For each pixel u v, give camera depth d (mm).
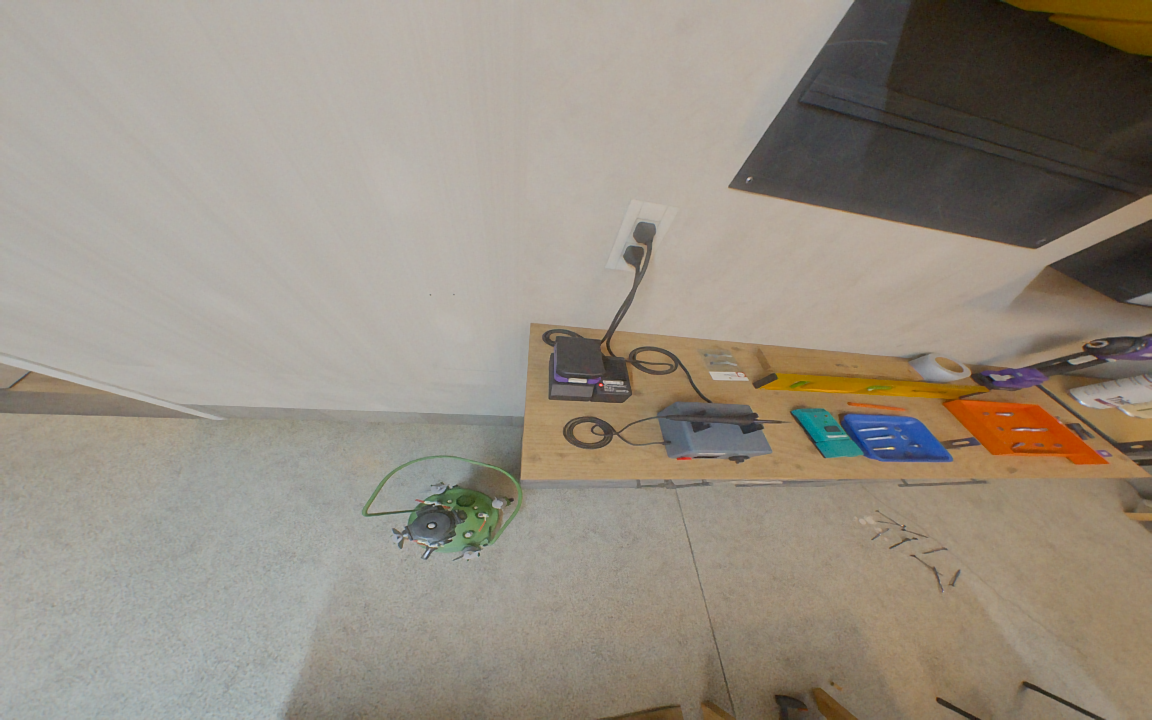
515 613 988
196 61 237
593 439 451
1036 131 290
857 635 1131
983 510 1616
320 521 1048
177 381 844
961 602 1281
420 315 564
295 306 532
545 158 308
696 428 400
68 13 213
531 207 359
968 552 1439
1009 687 1114
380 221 374
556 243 410
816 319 596
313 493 1097
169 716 742
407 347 679
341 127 280
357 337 635
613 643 986
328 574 964
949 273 478
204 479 1063
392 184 331
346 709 800
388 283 480
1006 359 788
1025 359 789
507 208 360
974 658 1154
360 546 1025
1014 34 228
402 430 1307
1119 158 314
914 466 536
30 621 795
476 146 297
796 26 224
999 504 1663
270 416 1192
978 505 1632
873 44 232
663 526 1253
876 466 520
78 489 983
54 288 480
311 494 1094
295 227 381
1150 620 1390
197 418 1185
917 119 275
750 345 677
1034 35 229
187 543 949
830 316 587
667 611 1068
